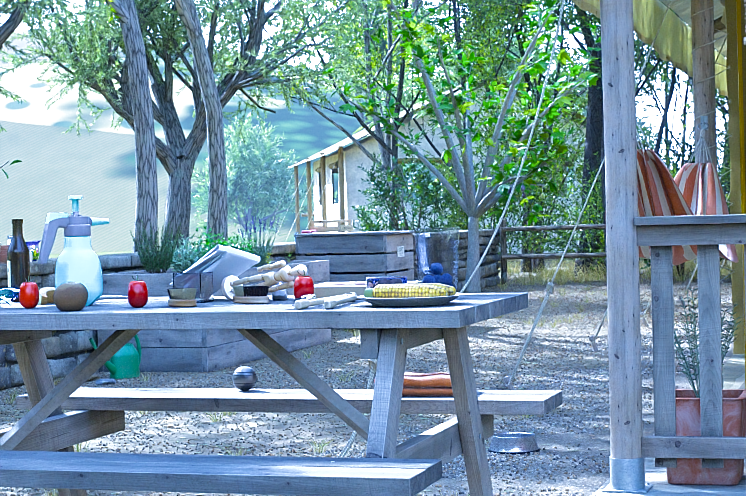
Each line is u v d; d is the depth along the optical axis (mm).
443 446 4249
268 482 3320
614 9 5571
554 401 4619
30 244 10241
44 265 10004
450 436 4318
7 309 4145
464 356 4307
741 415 5640
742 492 5522
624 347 5588
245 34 20321
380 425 3642
